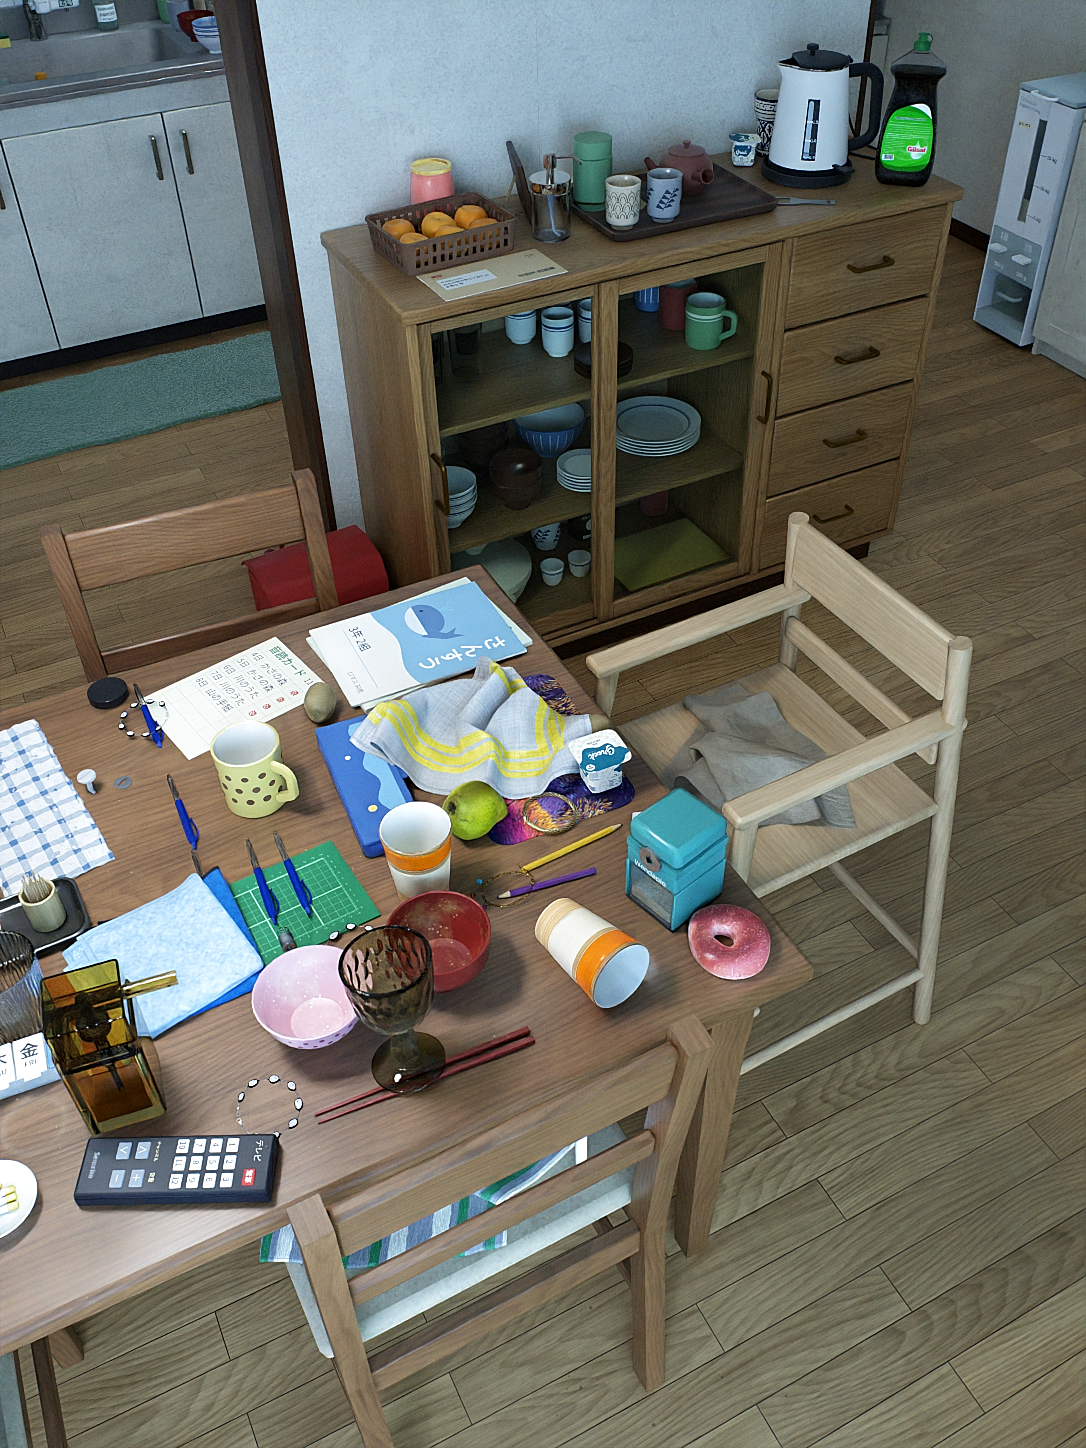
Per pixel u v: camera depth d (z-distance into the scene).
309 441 2.685
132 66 3.534
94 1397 1.686
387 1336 1.742
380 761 1.542
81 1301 1.089
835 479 2.832
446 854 1.356
